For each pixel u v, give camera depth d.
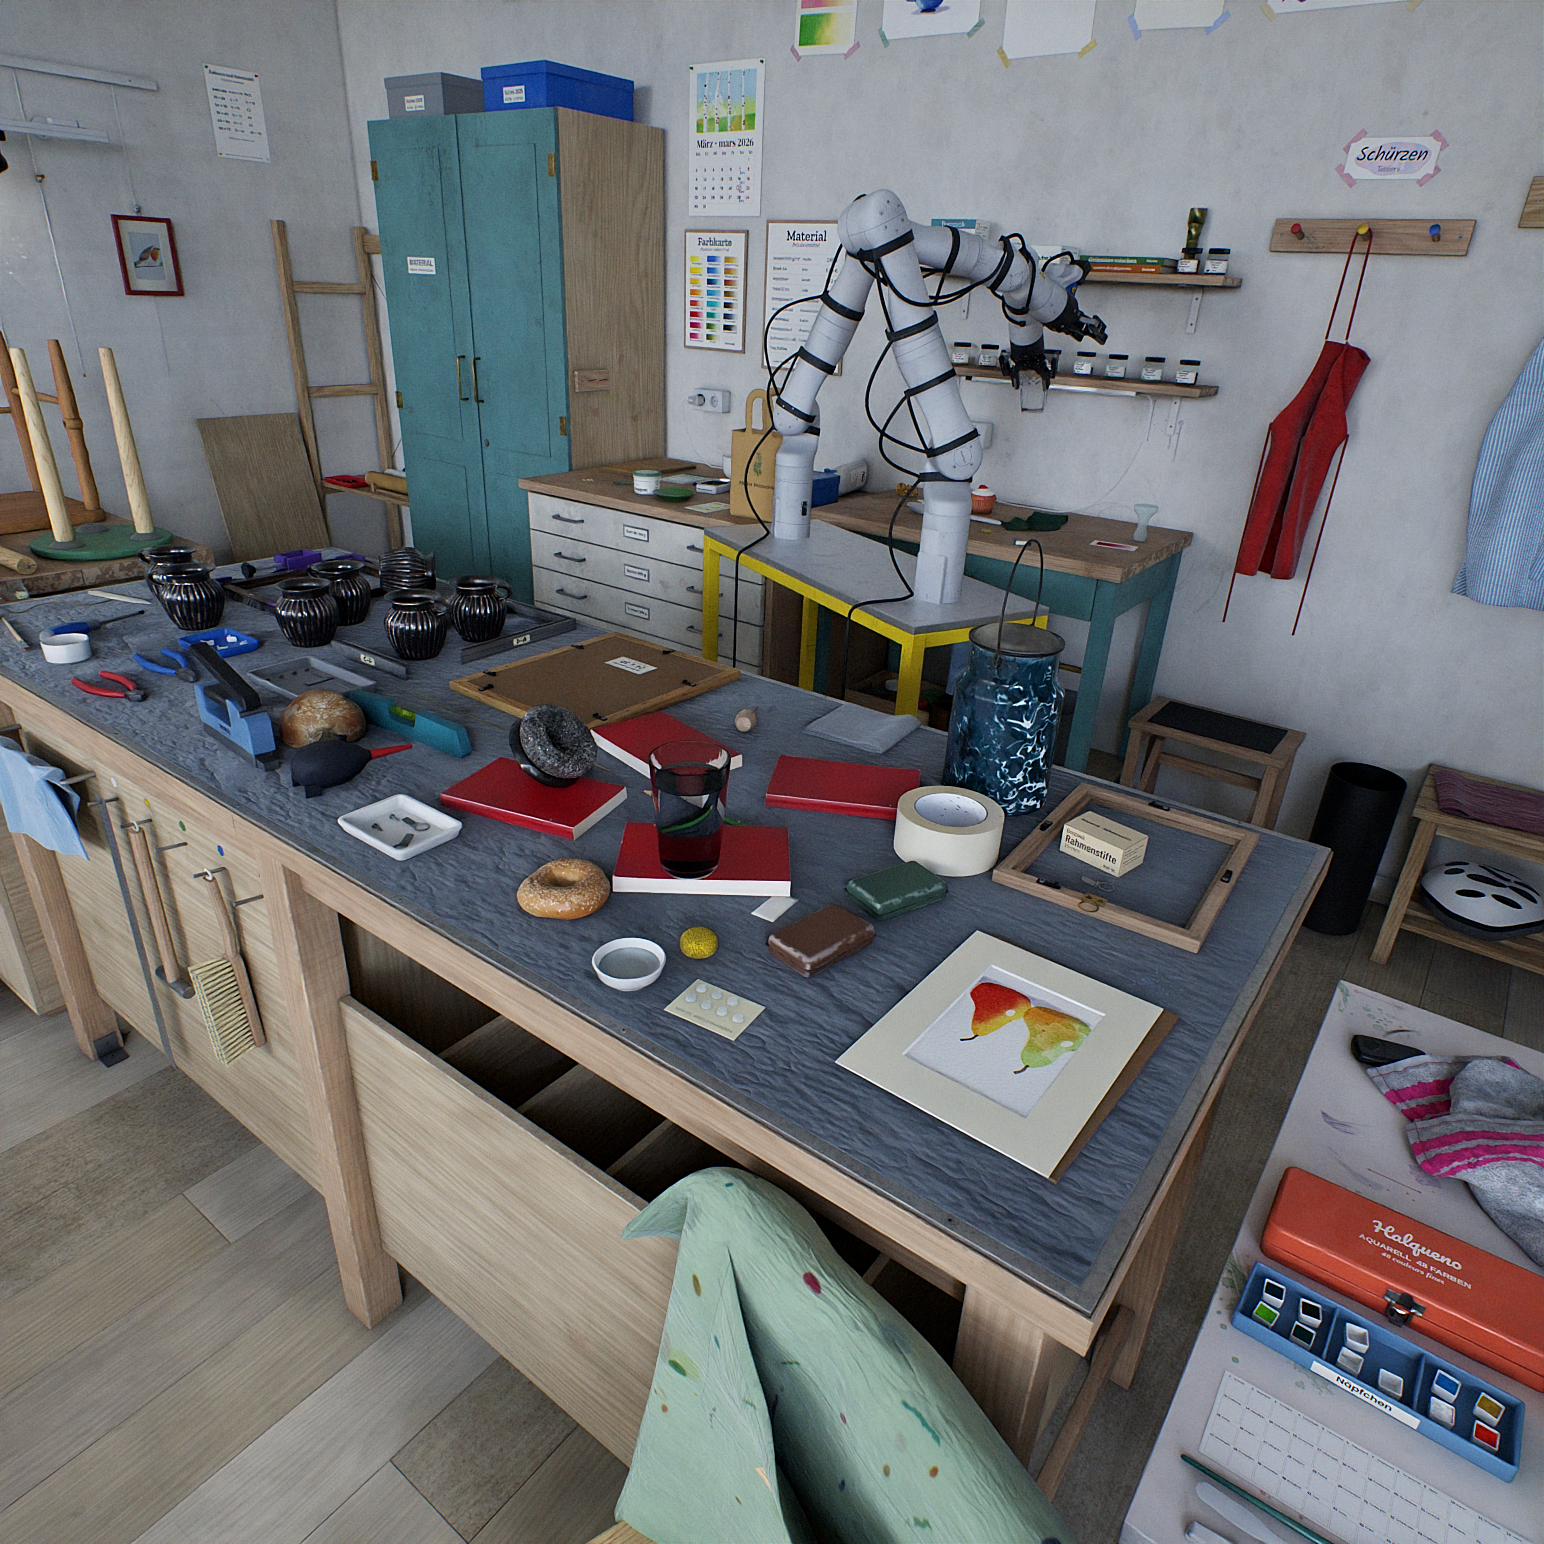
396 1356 1.509
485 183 3.240
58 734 1.572
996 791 1.186
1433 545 2.461
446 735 1.283
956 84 2.770
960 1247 0.666
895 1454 0.643
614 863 1.070
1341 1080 1.053
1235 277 2.526
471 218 3.331
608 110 3.228
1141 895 1.059
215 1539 1.283
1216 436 2.668
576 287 3.245
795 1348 0.726
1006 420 2.988
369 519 4.836
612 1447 1.257
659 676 1.540
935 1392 0.647
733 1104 0.767
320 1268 1.635
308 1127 1.532
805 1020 0.855
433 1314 1.572
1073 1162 0.727
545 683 1.493
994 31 2.671
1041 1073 0.804
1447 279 2.283
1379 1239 0.829
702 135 3.277
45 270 3.565
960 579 2.031
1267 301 2.502
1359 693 2.663
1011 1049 0.828
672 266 3.513
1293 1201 0.861
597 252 3.271
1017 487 3.034
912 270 1.761
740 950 0.941
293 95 4.038
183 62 3.713
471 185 3.284
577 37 3.442
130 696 1.395
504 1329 1.338
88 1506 1.311
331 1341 1.526
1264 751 2.461
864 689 3.429
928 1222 0.682
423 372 3.716
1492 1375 0.766
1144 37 2.477
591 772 1.264
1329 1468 0.699
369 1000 1.433
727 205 3.304
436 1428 1.418
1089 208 2.672
